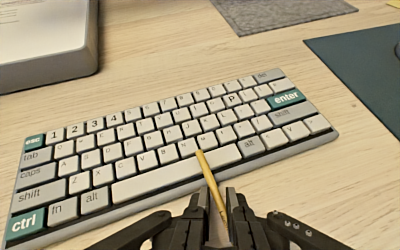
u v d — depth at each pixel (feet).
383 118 0.718
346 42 0.999
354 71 0.871
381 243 0.504
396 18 1.136
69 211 0.511
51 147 0.627
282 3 1.261
